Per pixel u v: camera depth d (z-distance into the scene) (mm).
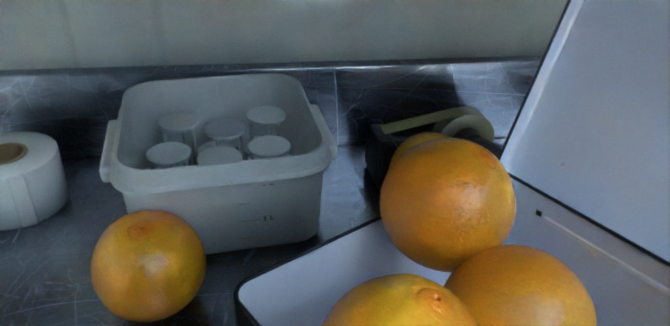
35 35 586
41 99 601
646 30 398
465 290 301
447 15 646
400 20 640
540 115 452
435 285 272
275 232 510
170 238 417
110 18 589
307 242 536
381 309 252
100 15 586
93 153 642
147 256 404
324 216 571
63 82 596
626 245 376
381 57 660
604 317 407
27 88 593
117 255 404
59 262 501
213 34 615
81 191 591
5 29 579
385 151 587
